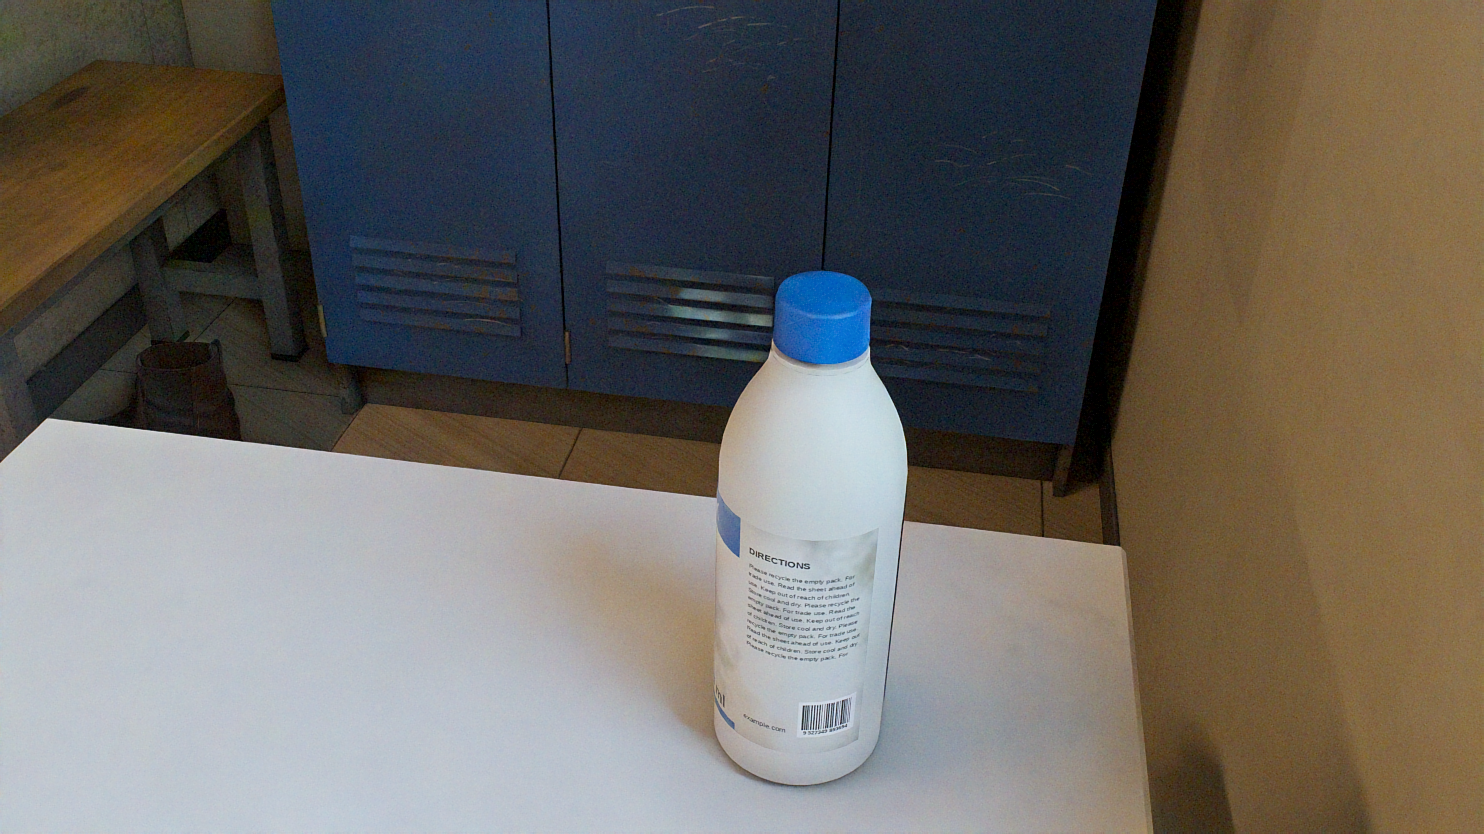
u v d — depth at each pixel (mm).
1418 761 705
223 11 2288
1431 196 777
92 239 1579
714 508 692
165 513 677
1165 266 1654
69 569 641
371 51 1737
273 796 534
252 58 2325
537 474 1967
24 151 1763
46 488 691
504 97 1742
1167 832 1287
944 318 1807
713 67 1678
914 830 529
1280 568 1002
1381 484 807
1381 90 890
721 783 546
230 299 2358
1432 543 719
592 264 1850
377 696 580
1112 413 1968
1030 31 1594
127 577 637
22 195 1657
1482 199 703
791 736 525
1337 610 862
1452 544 692
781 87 1677
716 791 542
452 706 576
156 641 603
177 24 2284
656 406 2023
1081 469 2012
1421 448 749
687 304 1859
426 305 1922
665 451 2022
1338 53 1001
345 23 1723
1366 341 864
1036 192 1697
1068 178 1681
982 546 673
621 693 585
